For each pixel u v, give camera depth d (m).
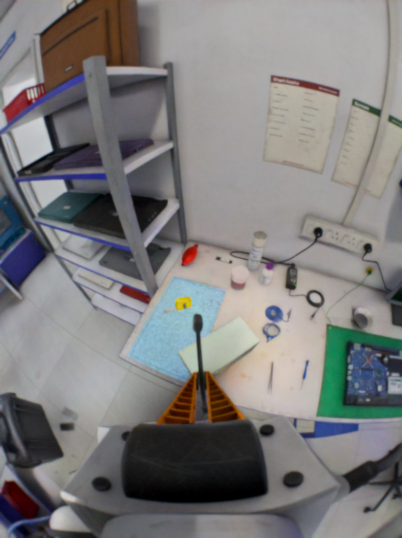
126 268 0.901
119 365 1.244
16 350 1.193
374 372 0.478
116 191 0.469
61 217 0.765
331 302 0.724
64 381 1.099
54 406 0.942
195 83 0.471
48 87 0.344
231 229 0.870
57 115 0.670
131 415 0.997
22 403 0.720
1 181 1.387
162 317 0.706
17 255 1.590
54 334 1.365
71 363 1.209
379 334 0.590
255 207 0.747
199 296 0.768
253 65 0.377
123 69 0.296
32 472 0.474
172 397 1.103
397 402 0.362
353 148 0.438
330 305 0.712
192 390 0.139
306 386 0.510
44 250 2.134
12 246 1.539
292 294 0.764
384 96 0.265
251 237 0.861
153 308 0.737
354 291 0.751
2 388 0.902
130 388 1.130
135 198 0.818
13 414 0.566
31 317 1.455
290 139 0.512
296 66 0.334
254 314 0.711
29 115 0.396
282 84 0.393
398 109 0.268
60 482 0.508
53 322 1.444
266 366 0.574
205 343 0.539
